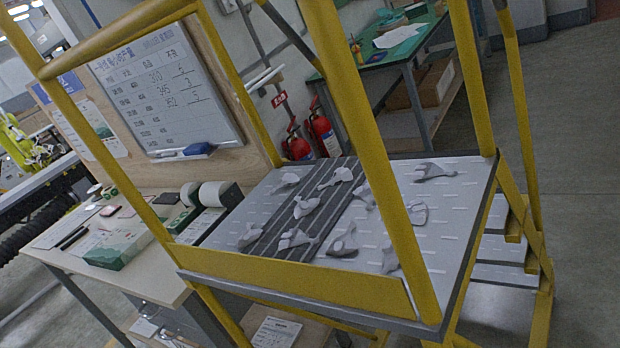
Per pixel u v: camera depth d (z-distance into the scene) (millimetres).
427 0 3266
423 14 2857
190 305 1049
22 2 4306
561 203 1865
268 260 591
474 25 3359
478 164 712
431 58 3880
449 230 600
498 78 3310
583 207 1790
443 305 492
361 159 368
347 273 501
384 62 2219
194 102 1222
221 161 1371
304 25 2600
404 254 419
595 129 2225
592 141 2149
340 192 818
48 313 2997
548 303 1314
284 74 2429
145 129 1483
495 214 938
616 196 1764
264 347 1600
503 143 2479
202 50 1081
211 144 1307
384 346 1459
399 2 3537
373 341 1468
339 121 2906
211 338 1101
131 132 1542
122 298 2748
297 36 1127
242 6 2125
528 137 1042
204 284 780
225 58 917
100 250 1329
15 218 3147
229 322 905
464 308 1603
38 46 4857
